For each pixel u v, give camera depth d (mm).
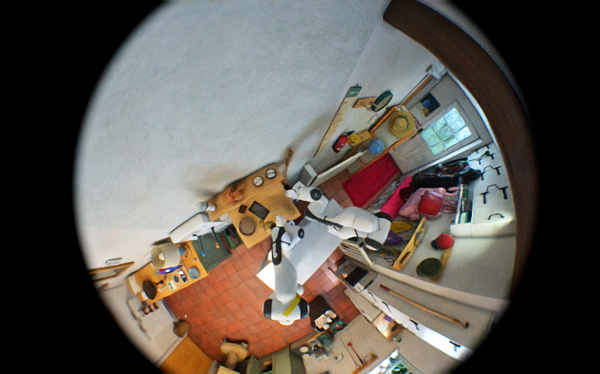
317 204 726
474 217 485
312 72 343
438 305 396
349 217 588
